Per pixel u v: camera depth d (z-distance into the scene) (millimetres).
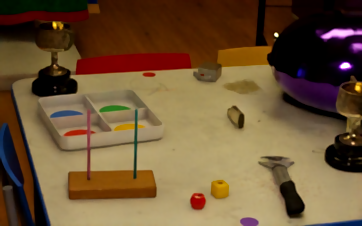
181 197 1571
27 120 1853
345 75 1803
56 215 1495
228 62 2349
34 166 1662
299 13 4350
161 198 1565
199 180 1634
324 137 1833
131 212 1515
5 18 3888
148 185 1560
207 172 1665
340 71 1805
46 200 1541
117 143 1753
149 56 2290
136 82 2079
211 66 2110
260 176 1658
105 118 1840
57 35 1928
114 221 1485
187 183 1621
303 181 1647
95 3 4088
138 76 2116
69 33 1921
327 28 1867
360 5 3887
